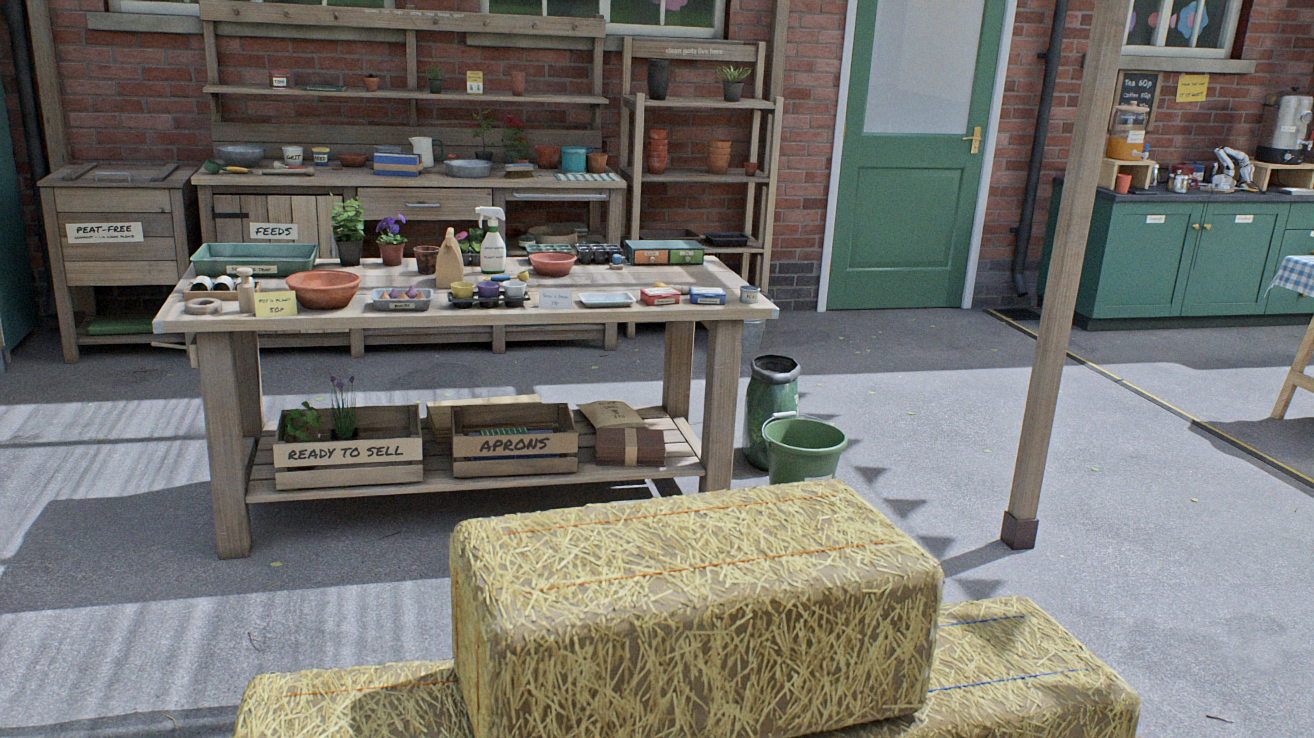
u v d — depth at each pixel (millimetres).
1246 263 6271
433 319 3184
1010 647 2437
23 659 2797
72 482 3769
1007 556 3580
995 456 4387
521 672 1799
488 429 3719
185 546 3384
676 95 5729
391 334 5169
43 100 4950
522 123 5589
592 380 5020
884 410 4829
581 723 1880
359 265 3691
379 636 2966
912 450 4405
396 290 3275
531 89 5541
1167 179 6191
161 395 4583
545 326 5352
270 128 5217
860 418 4720
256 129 5203
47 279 5211
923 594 2053
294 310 3106
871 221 6248
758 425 4086
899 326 6128
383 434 3642
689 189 5920
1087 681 2330
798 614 1967
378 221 5576
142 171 4987
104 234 4753
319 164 5126
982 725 2189
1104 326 6232
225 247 3642
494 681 1813
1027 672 2352
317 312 3143
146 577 3200
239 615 3032
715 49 5627
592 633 1828
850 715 2094
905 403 4929
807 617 1975
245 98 5235
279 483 3311
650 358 5368
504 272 3696
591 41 5488
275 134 5231
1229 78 6495
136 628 2950
